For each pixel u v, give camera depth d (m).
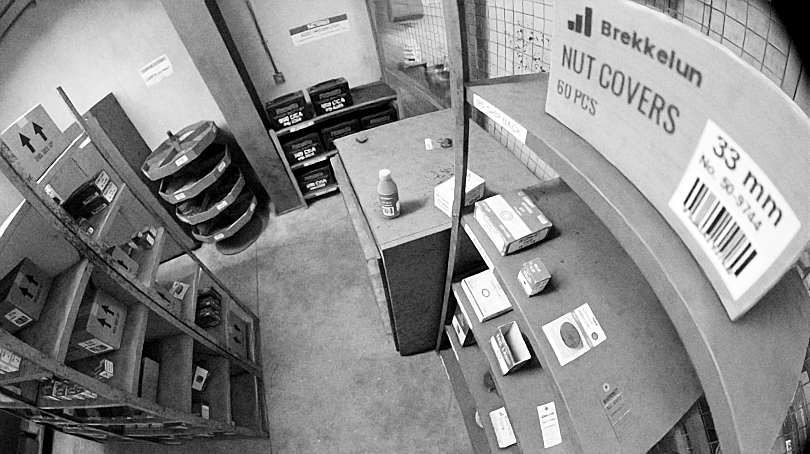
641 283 0.441
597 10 0.152
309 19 1.827
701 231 0.129
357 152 1.240
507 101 0.392
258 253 2.653
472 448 1.281
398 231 0.908
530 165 1.115
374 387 1.674
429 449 1.356
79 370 0.926
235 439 1.664
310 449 1.529
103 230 0.903
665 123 0.142
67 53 1.390
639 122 0.180
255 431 1.507
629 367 0.363
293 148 2.372
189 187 2.143
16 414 1.098
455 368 1.508
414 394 1.579
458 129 0.547
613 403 0.342
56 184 1.871
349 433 1.538
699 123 0.096
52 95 1.594
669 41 0.085
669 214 0.175
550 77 0.300
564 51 0.245
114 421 1.079
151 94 1.990
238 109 1.915
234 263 2.665
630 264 0.478
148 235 1.255
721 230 0.100
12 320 0.671
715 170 0.093
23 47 1.106
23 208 0.540
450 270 0.956
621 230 0.219
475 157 1.027
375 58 2.173
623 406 0.327
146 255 1.245
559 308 0.501
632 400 0.323
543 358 0.463
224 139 2.525
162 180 2.286
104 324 0.896
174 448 1.691
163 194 2.095
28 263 0.710
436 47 2.121
